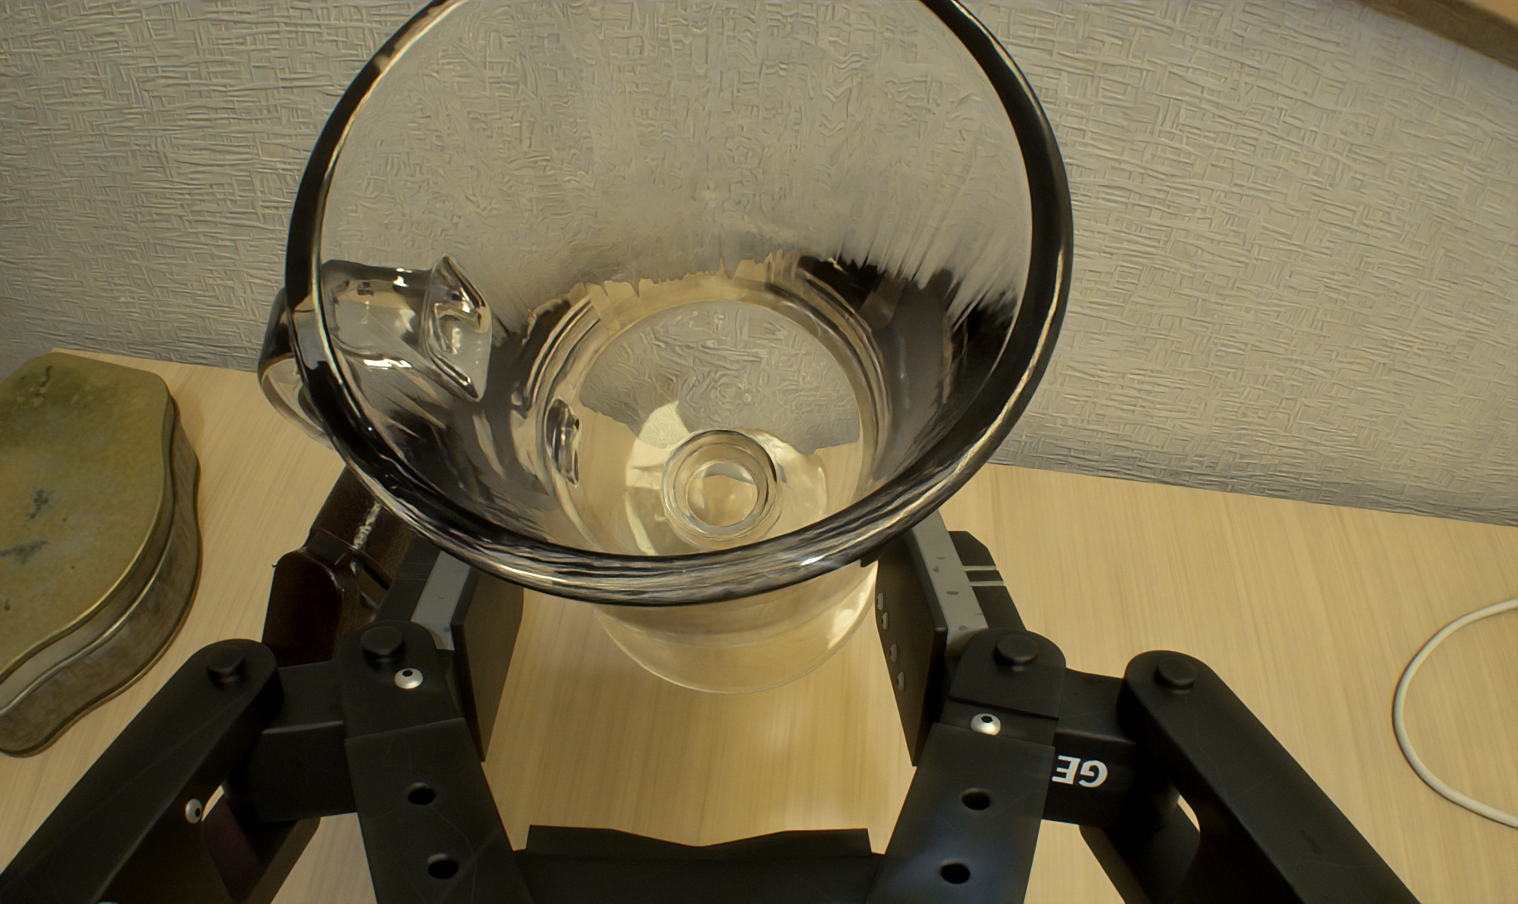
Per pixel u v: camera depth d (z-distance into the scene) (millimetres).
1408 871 253
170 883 76
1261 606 332
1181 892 90
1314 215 292
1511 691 304
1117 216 305
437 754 82
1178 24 254
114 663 260
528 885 76
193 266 355
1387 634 324
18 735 236
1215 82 265
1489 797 271
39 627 236
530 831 84
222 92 297
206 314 373
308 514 329
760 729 289
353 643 105
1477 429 347
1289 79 259
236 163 318
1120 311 332
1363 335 323
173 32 279
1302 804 83
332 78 293
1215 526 358
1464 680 308
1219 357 340
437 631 112
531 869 78
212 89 296
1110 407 364
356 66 289
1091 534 351
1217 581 339
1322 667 313
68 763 247
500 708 286
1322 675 310
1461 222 281
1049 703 100
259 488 335
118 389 307
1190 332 334
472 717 118
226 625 293
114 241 348
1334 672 311
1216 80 265
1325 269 306
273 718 98
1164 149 285
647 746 282
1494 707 299
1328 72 254
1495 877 247
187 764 82
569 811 265
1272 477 381
